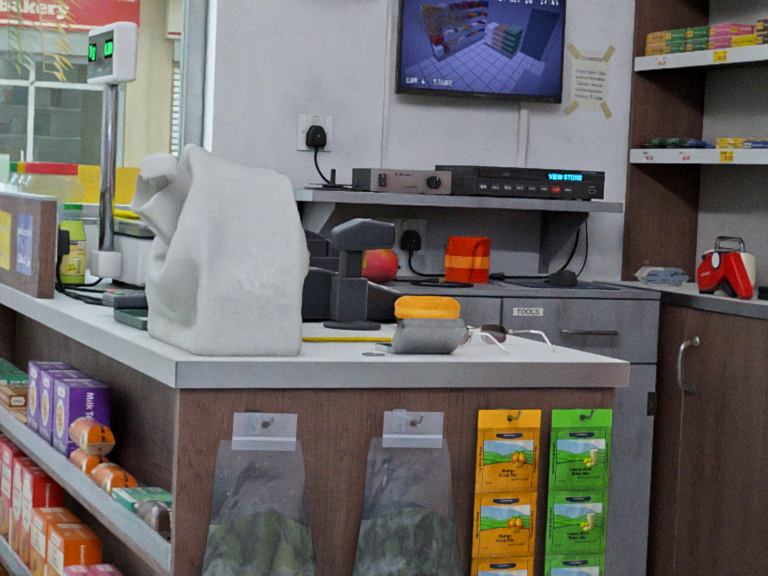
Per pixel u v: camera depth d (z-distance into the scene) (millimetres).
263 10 4176
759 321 3812
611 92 4518
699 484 4027
